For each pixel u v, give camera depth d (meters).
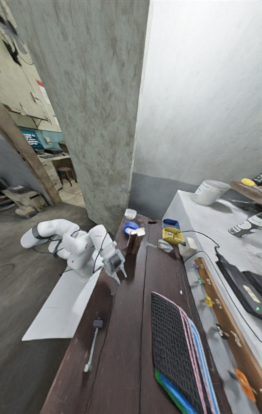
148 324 0.409
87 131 0.767
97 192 1.156
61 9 0.542
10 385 0.782
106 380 0.343
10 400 0.760
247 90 0.607
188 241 0.550
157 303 0.436
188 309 0.456
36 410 0.741
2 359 0.832
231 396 0.365
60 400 0.330
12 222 1.608
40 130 2.329
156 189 1.077
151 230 0.763
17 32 2.047
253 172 0.793
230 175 0.829
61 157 2.277
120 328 0.395
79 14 0.510
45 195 1.773
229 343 0.347
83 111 0.701
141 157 0.910
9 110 1.760
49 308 0.541
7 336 0.883
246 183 0.732
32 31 0.660
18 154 1.337
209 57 0.579
